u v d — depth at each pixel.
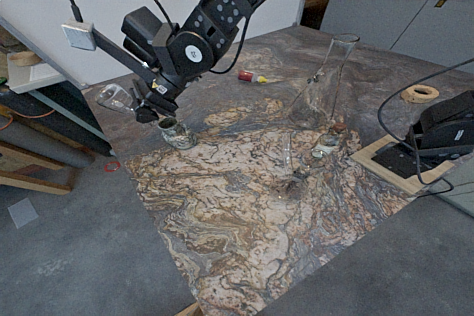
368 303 0.841
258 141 0.463
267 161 0.424
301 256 0.305
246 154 0.441
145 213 1.169
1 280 0.991
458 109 0.231
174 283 0.934
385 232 1.016
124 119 0.549
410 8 0.667
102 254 1.038
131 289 0.930
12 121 0.966
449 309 0.812
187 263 0.309
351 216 0.338
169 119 0.396
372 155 0.406
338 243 0.313
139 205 1.205
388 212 0.339
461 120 0.229
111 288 0.938
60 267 1.011
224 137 0.479
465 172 0.871
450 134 0.251
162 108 0.312
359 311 0.827
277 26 0.868
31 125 1.196
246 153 0.442
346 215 0.340
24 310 0.905
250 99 0.570
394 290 0.863
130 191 1.273
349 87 0.575
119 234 1.100
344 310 0.832
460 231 0.996
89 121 0.973
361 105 0.521
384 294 0.857
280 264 0.300
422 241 0.978
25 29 0.491
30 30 0.496
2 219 1.206
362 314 0.820
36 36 0.511
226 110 0.545
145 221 1.138
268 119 0.510
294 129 0.481
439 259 0.925
